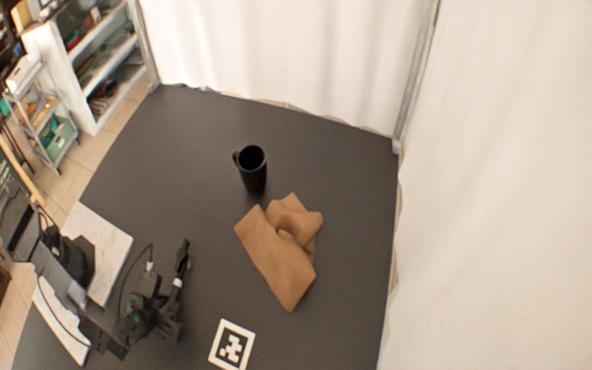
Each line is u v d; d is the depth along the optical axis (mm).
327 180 824
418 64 681
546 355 112
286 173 839
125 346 397
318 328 608
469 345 242
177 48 979
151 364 550
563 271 117
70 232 713
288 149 889
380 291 648
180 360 563
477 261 258
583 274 94
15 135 2431
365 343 585
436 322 329
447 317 299
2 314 1191
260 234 671
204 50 952
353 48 764
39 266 322
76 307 360
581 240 100
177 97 1057
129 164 876
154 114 1010
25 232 309
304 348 585
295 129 936
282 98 1005
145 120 995
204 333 600
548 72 149
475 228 290
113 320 406
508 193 222
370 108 893
